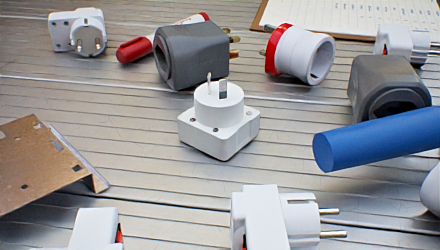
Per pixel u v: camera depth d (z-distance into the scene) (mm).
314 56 481
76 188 346
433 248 300
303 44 447
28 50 535
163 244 303
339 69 502
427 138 334
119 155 378
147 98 451
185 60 438
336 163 316
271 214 272
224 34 453
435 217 322
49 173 327
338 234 283
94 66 504
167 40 435
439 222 320
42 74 489
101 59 515
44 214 324
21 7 642
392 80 372
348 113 429
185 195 340
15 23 599
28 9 639
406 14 617
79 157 372
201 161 371
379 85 372
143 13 630
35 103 442
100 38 511
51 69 498
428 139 334
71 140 394
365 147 319
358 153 319
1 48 539
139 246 301
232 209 277
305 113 431
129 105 438
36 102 443
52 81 480
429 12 624
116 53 500
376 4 647
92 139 396
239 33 578
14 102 443
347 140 317
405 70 392
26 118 383
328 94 459
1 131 404
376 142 322
